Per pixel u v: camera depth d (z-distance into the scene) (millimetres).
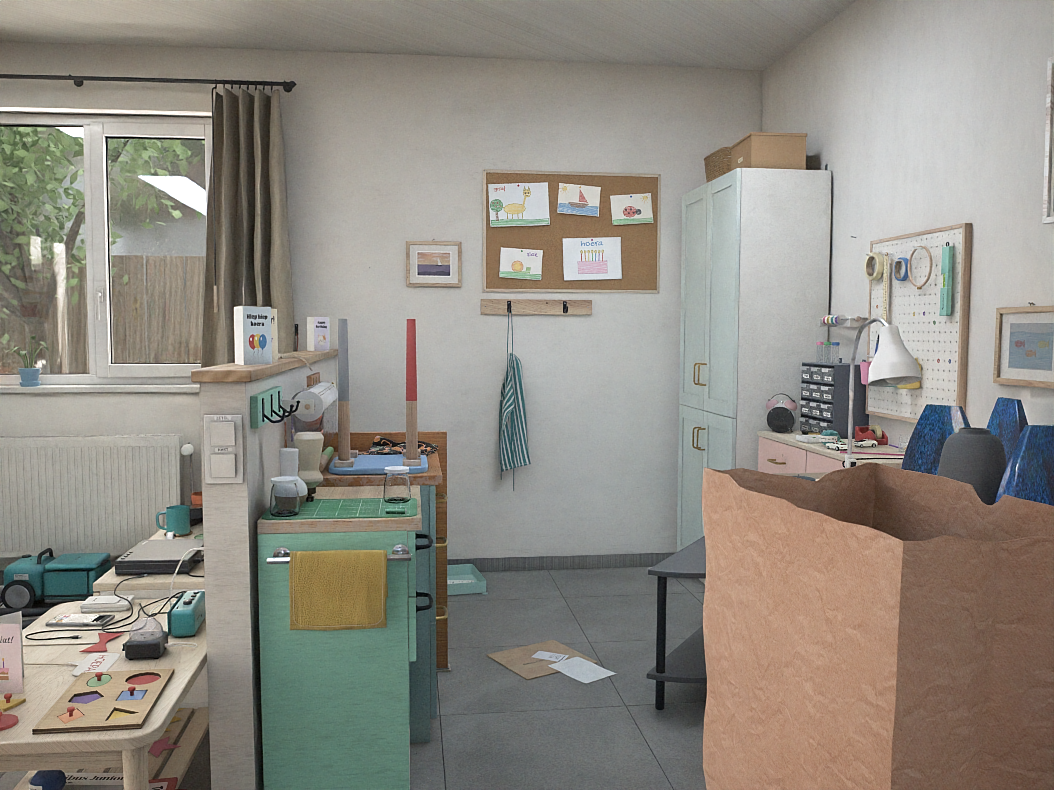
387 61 4298
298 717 2086
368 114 4305
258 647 2132
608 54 4297
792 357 3807
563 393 4529
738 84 4528
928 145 3082
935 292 3010
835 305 3781
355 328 4372
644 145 4489
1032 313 2553
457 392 4459
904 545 458
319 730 2094
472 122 4372
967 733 489
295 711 2084
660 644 2855
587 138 4450
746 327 3771
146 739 1668
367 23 3868
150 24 3865
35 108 4123
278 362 2446
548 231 4450
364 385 4398
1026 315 2579
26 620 3606
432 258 4385
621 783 2402
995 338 2704
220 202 4190
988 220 2762
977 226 2817
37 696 1826
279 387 2388
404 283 4386
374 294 4372
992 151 2737
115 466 4153
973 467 1862
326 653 2083
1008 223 2667
